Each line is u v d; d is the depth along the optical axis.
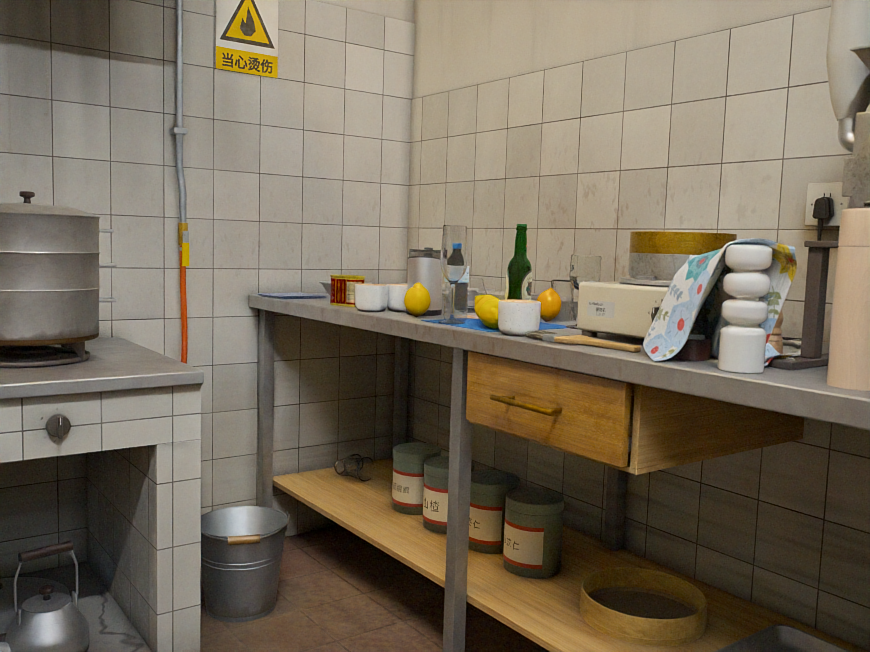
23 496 2.226
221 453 2.554
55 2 2.152
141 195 2.332
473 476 2.092
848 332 1.074
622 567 1.842
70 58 2.187
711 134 1.867
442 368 2.742
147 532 1.848
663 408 1.383
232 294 2.523
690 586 1.765
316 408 2.739
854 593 1.634
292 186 2.607
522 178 2.389
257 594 2.107
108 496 2.119
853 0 1.276
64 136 2.197
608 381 1.372
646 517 2.057
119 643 1.876
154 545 1.808
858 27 1.274
